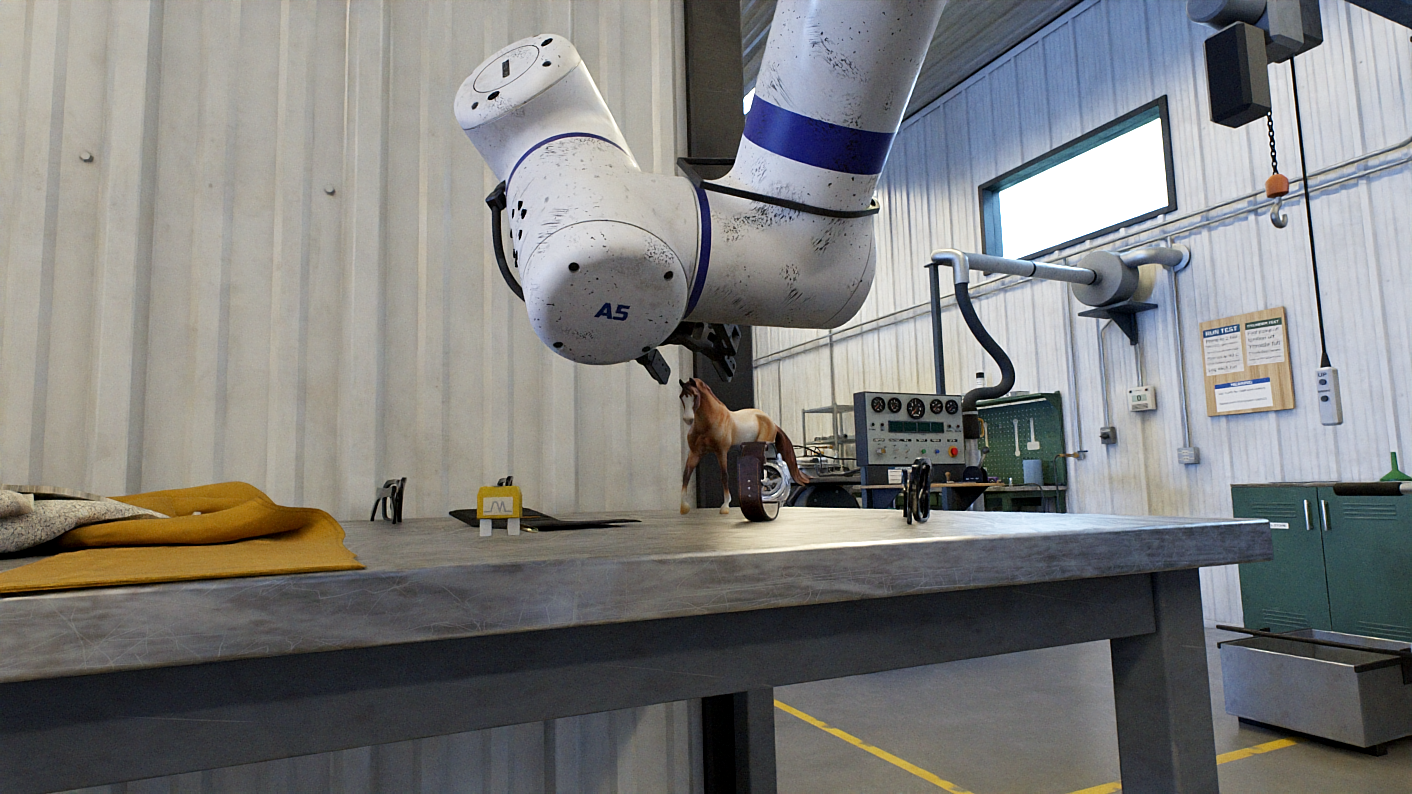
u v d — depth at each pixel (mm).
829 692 3335
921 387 6981
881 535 428
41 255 847
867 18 420
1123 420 5160
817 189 474
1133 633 517
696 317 518
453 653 339
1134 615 519
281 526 450
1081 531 449
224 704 302
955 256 4309
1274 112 4338
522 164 503
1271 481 4331
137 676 291
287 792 894
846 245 510
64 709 281
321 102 989
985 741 2663
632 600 332
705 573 347
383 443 978
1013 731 2764
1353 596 3593
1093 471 5362
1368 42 3941
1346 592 3618
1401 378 3804
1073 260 5535
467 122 516
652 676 375
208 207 919
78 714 283
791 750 2611
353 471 943
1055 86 5692
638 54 1187
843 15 422
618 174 474
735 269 490
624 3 1185
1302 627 3780
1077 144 5509
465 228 1050
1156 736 526
